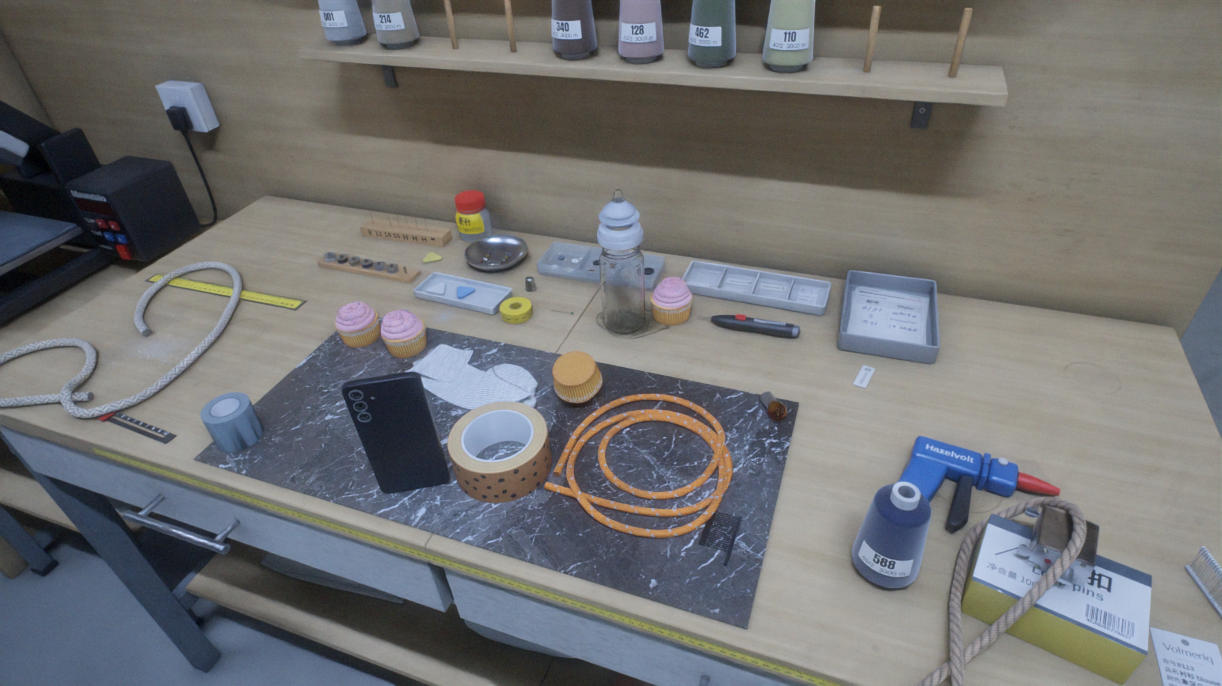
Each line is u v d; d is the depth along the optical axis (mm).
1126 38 791
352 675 1436
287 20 1177
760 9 908
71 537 1755
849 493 753
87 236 1410
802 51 848
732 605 652
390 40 1031
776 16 834
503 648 1228
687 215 1128
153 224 1310
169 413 911
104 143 1538
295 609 1310
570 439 822
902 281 1031
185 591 1373
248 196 1475
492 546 717
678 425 843
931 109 907
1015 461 777
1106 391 858
